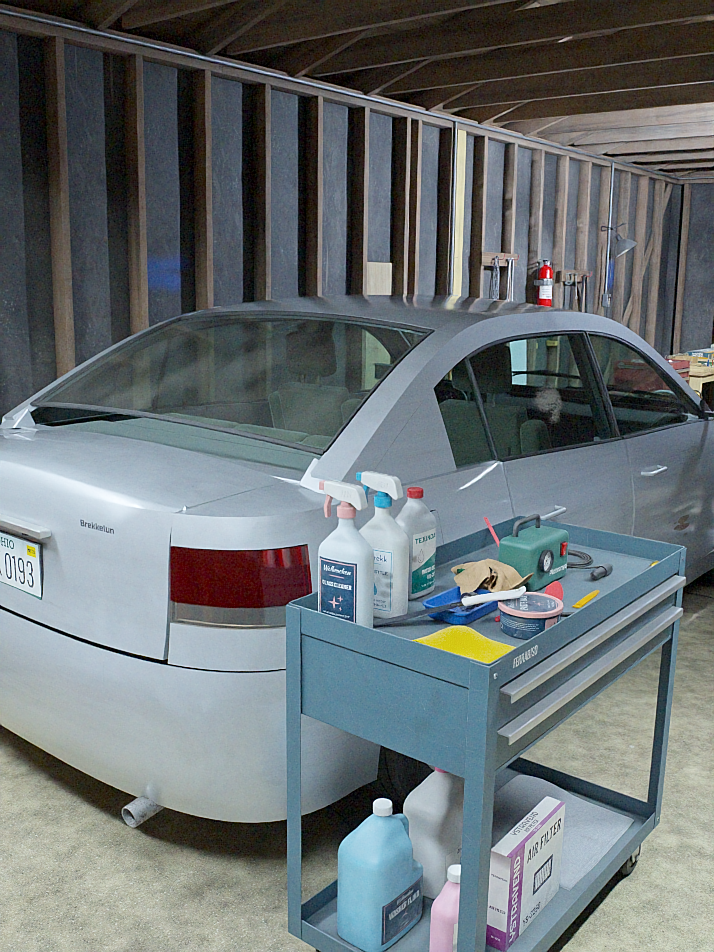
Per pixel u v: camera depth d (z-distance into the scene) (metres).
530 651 1.589
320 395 3.667
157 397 3.561
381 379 2.458
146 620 2.056
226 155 4.643
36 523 2.237
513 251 6.769
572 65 4.562
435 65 5.049
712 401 9.064
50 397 3.075
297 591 2.041
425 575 1.930
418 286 6.065
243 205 4.779
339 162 5.305
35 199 3.862
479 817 1.535
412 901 1.892
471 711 1.513
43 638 2.237
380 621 1.781
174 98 4.343
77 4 3.877
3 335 3.839
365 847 1.821
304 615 1.725
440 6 3.612
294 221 5.086
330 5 3.943
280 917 2.144
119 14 3.782
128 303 4.307
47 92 3.815
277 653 2.013
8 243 3.796
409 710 1.604
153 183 4.318
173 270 4.487
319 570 1.737
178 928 2.099
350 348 5.608
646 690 3.378
